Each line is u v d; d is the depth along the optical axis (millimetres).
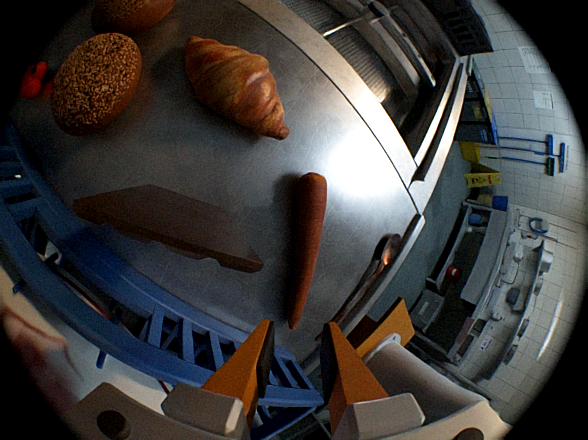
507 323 1164
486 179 1844
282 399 126
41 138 71
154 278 160
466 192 2239
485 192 1971
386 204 253
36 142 68
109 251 132
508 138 1270
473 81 982
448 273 1931
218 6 115
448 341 1750
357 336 388
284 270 212
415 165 269
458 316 1857
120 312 133
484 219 2097
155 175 145
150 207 75
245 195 180
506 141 1331
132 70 84
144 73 114
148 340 95
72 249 88
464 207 2275
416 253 1812
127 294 115
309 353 260
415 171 272
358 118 210
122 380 89
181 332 134
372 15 232
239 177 175
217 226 95
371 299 265
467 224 2071
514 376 615
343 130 205
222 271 186
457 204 2117
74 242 94
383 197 248
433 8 231
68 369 51
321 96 187
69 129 72
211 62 114
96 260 108
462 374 1272
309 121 188
